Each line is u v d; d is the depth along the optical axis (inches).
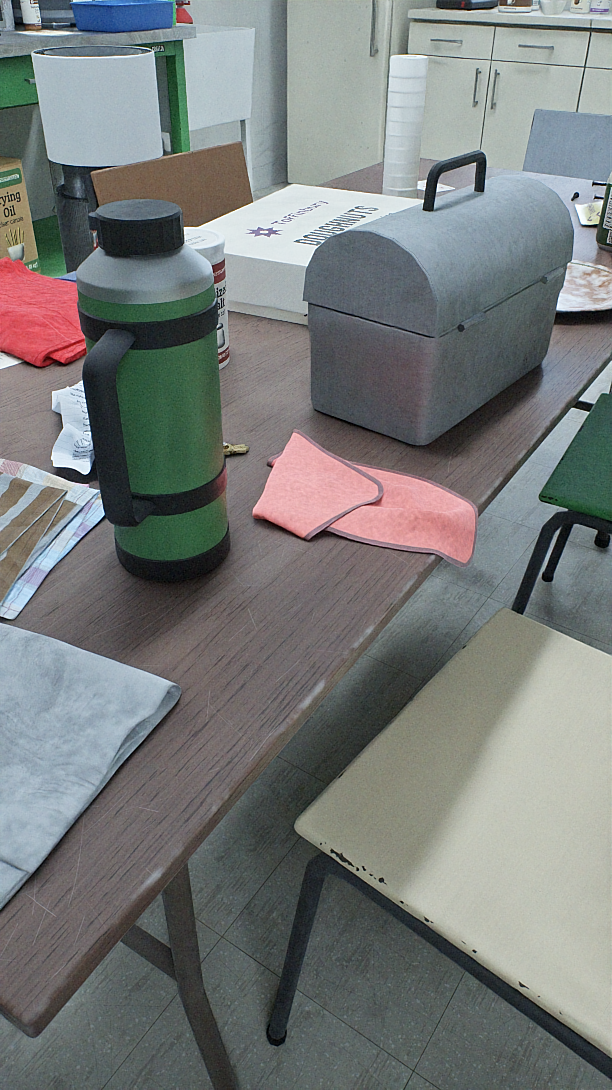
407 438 31.29
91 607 23.63
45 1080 39.82
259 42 172.55
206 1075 40.06
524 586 53.14
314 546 26.15
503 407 34.27
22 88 100.62
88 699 20.38
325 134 176.42
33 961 15.37
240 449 30.77
